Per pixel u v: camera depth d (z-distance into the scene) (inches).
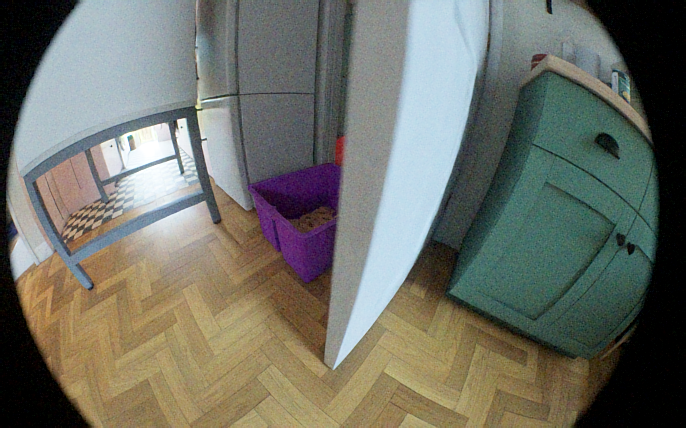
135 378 10.64
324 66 39.85
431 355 19.20
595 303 7.75
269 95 34.89
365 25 3.29
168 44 17.27
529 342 16.96
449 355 18.80
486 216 22.34
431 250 36.86
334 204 47.81
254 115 34.47
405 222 8.63
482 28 10.84
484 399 12.30
